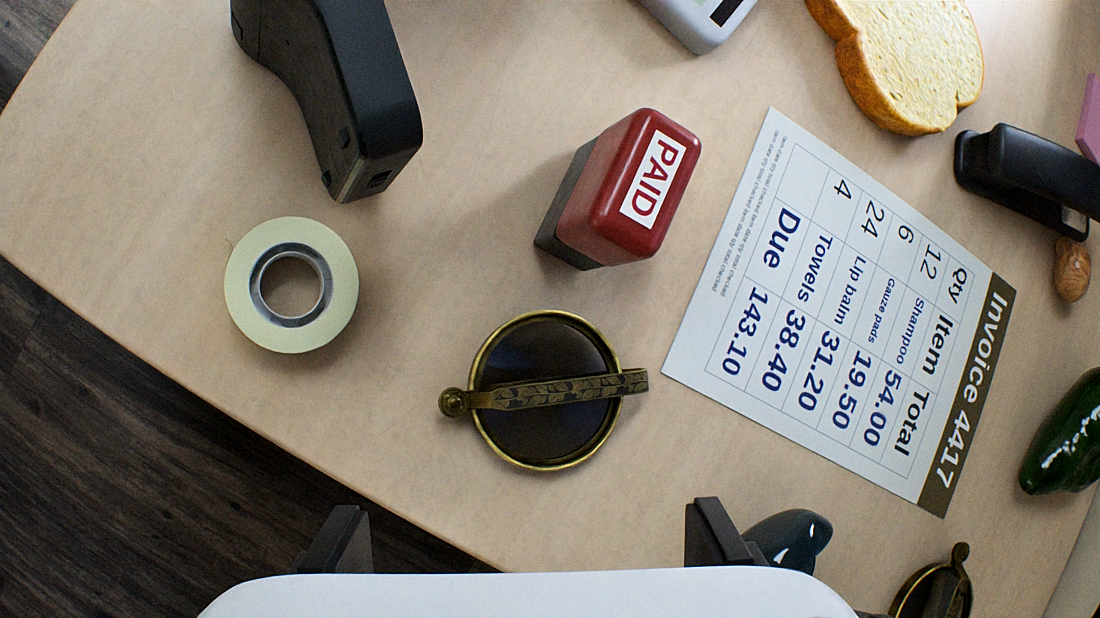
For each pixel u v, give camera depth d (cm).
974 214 48.2
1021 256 49.5
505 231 39.3
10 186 32.6
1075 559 50.2
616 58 41.5
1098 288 52.4
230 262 33.8
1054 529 49.9
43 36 98.5
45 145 33.2
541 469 37.9
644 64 42.0
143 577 99.1
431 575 12.9
